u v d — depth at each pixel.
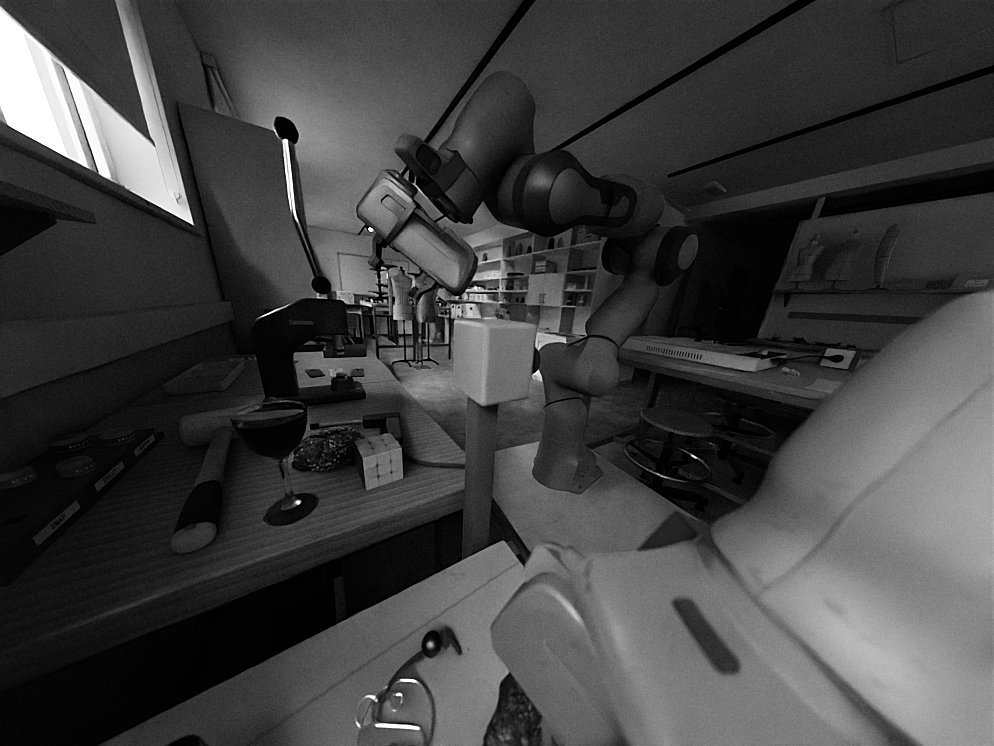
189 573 0.259
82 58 0.805
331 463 0.418
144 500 0.342
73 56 0.771
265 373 0.608
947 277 2.299
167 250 1.011
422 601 0.302
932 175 2.309
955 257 2.260
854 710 0.072
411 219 0.402
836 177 2.681
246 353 1.186
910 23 1.319
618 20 1.388
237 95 2.097
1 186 0.328
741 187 3.088
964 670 0.064
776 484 0.104
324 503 0.354
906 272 2.455
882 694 0.070
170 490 0.361
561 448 0.702
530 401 3.248
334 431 0.455
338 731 0.209
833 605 0.080
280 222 1.548
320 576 0.597
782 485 0.101
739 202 3.299
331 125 2.402
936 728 0.065
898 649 0.070
